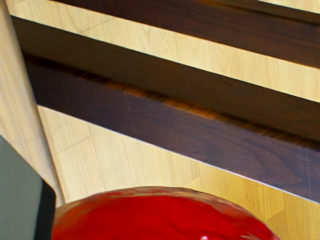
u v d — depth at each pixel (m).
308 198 0.407
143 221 0.070
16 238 0.054
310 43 0.372
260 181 0.423
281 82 1.686
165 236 0.069
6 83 0.421
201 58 1.521
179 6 0.413
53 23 1.294
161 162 1.546
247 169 0.424
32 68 0.500
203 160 0.443
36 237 0.056
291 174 0.406
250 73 1.618
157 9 0.425
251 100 0.425
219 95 0.433
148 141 0.465
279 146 0.401
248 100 0.425
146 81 0.454
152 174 1.541
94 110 0.482
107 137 1.442
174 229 0.070
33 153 0.446
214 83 0.444
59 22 1.300
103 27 1.357
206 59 1.530
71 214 0.072
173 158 1.562
